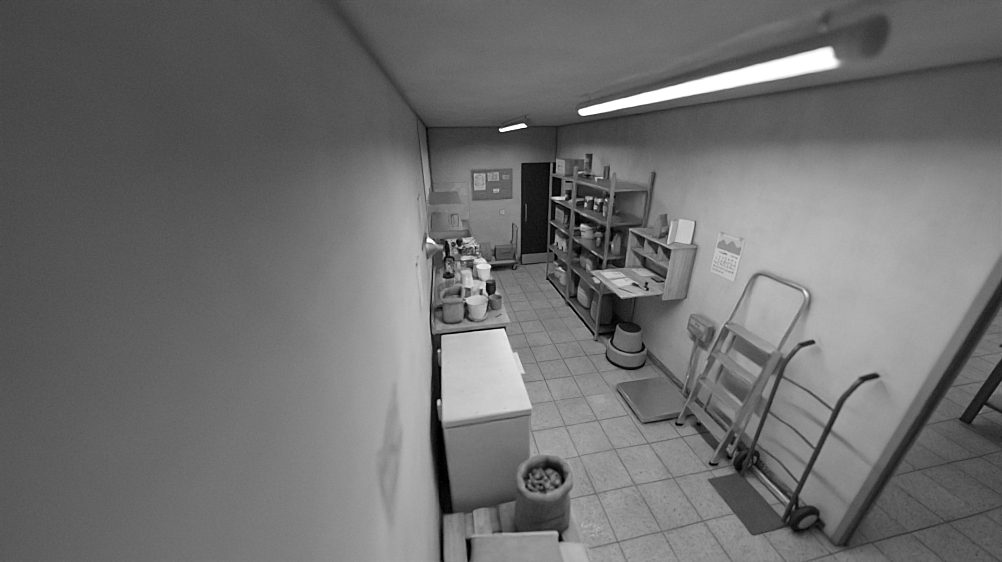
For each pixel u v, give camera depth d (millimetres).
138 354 199
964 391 3112
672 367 3303
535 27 840
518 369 2205
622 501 2209
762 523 2063
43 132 161
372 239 855
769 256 2209
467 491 2044
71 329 165
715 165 2580
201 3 282
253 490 295
